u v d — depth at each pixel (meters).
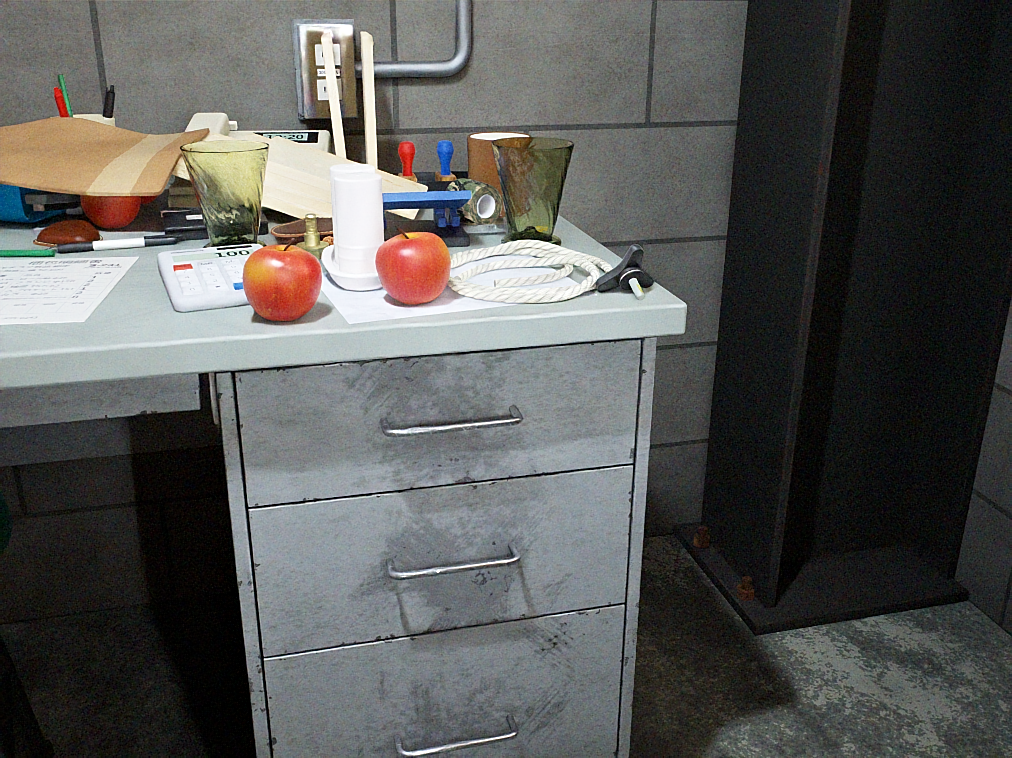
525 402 0.941
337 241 0.933
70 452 1.506
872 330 1.663
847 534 1.811
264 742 1.002
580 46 1.538
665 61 1.581
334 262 0.994
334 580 0.956
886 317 1.661
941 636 1.624
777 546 1.618
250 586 0.935
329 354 0.830
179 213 1.158
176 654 1.563
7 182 1.085
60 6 1.337
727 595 1.708
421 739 1.053
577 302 0.900
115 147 1.220
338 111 1.288
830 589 1.713
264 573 0.934
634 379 0.962
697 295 1.748
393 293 0.871
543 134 1.572
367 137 1.311
